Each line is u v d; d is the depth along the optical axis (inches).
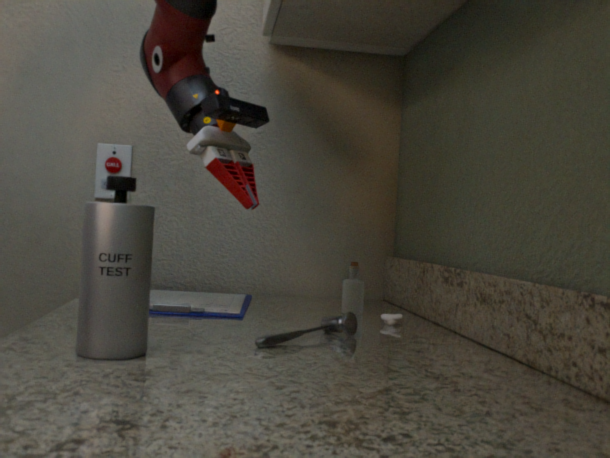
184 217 53.32
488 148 37.45
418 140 50.70
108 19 52.40
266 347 30.64
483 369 28.35
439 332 38.45
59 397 20.34
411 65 53.75
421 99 50.54
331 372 26.07
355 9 44.62
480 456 17.05
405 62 55.57
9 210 51.32
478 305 35.54
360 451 16.91
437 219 45.35
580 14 28.52
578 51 28.51
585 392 25.06
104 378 23.05
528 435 19.12
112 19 52.44
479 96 39.19
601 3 26.97
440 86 46.30
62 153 51.90
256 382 23.71
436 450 17.33
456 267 40.18
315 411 20.38
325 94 55.02
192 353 28.28
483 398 23.23
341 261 55.26
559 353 27.09
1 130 51.22
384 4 43.32
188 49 38.34
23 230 51.48
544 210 30.67
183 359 26.95
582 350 25.44
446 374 26.90
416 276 46.59
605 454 17.78
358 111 55.44
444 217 43.99
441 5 42.90
